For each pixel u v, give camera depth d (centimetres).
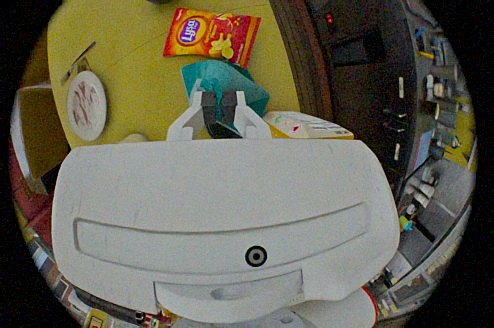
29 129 17.9
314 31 96.9
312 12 81.0
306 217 5.1
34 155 22.3
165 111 27.9
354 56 73.1
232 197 5.1
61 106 21.3
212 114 9.1
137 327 110.8
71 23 12.3
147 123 28.3
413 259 52.8
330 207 5.4
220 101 9.2
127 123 27.5
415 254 54.7
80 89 20.9
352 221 5.3
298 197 5.4
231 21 18.7
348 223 5.3
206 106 8.5
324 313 8.1
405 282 55.0
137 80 24.4
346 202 5.5
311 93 119.9
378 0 28.1
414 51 27.2
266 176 5.7
